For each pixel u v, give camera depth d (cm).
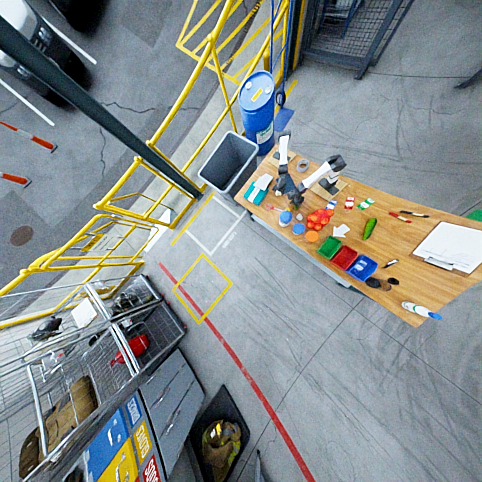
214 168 200.1
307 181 99.5
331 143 218.2
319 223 113.4
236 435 182.8
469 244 101.6
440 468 154.7
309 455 172.6
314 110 233.9
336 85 231.2
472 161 179.0
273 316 198.4
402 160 192.5
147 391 168.6
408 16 221.7
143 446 148.9
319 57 234.0
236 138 184.7
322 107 231.3
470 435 153.2
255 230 226.3
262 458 182.1
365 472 162.9
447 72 199.8
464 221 104.2
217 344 212.3
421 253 104.8
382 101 210.9
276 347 191.8
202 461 195.9
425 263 104.0
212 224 249.0
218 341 212.6
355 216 117.8
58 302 458.4
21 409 162.5
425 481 155.7
